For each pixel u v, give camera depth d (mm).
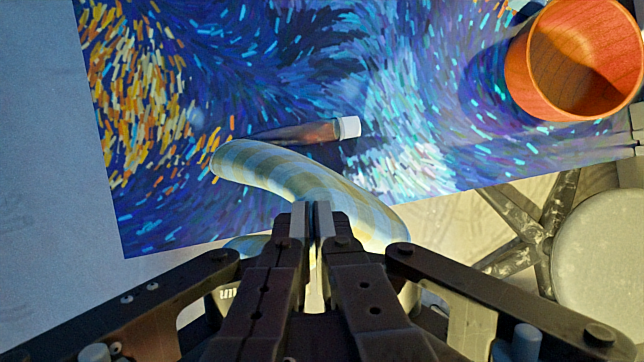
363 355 59
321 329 77
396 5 390
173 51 368
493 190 1102
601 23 364
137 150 365
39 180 1087
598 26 369
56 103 1091
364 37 387
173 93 368
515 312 80
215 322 104
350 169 386
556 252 823
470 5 398
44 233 1089
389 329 68
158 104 367
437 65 395
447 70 396
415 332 64
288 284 82
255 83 376
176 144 369
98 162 1103
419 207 1200
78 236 1098
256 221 377
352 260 102
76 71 1096
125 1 363
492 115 401
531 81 335
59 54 1091
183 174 370
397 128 391
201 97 371
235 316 72
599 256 804
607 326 75
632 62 353
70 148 1095
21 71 1081
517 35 363
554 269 823
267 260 102
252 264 110
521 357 74
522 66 341
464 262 1215
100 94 362
